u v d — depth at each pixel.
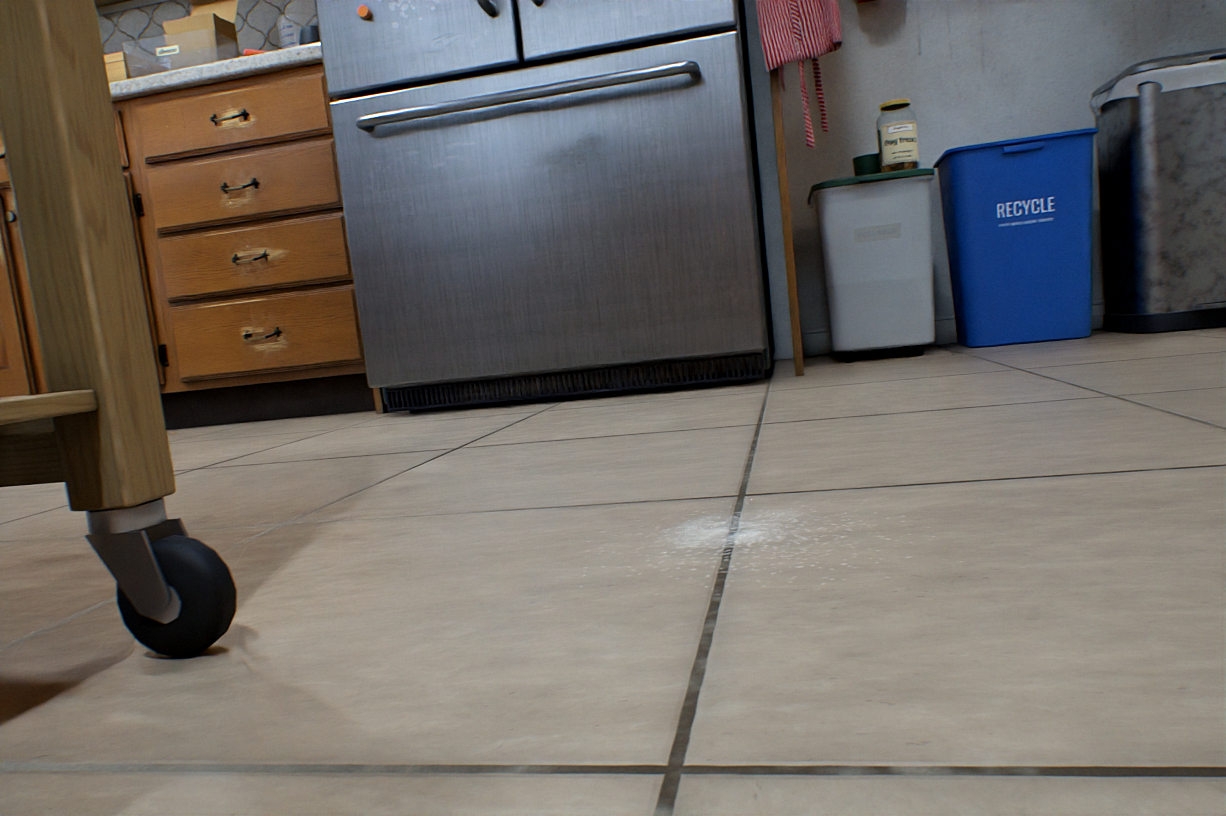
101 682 0.465
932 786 0.284
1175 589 0.432
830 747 0.316
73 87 0.456
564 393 1.911
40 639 0.555
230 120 2.133
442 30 1.801
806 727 0.332
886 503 0.672
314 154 2.100
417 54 1.818
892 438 0.967
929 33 2.367
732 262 1.744
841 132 2.445
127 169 2.229
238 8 2.750
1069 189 2.052
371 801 0.313
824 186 2.044
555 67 1.764
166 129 2.171
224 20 2.330
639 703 0.369
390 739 0.360
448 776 0.325
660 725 0.347
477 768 0.328
